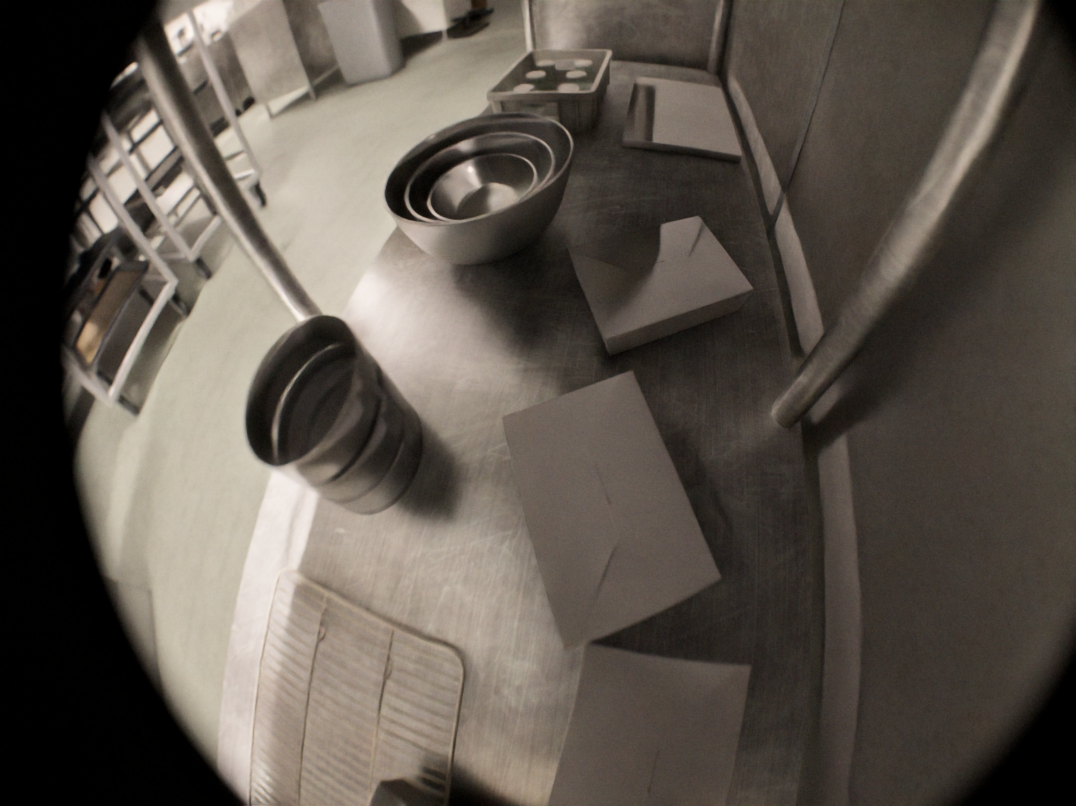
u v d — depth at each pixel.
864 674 0.209
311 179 1.130
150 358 0.658
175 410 0.573
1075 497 0.077
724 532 0.345
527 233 0.472
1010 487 0.127
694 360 0.455
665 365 0.450
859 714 0.192
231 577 0.404
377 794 0.146
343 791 0.165
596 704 0.224
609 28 1.061
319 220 0.964
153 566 0.347
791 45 0.500
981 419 0.162
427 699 0.245
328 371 0.355
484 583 0.315
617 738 0.207
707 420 0.412
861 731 0.179
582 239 0.570
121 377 0.461
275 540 0.306
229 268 0.871
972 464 0.164
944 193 0.155
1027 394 0.124
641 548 0.294
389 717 0.227
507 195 0.598
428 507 0.352
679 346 0.465
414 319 0.486
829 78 0.384
